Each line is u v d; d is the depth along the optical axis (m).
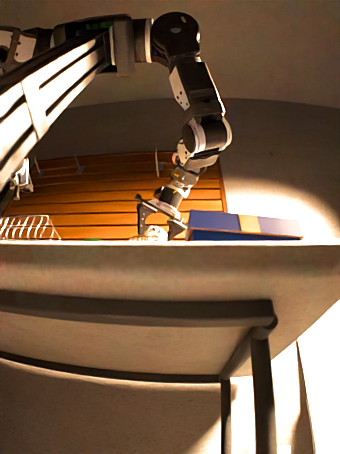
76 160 1.310
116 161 1.394
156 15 1.509
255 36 1.578
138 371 0.611
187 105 0.443
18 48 0.346
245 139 1.520
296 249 0.237
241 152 1.421
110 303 0.267
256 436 0.223
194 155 0.508
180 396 0.653
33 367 0.712
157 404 0.641
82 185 1.274
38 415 0.609
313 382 0.622
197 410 0.623
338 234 0.992
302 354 0.689
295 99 1.944
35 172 1.404
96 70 0.357
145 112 1.866
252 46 1.645
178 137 1.565
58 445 0.552
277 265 0.228
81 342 0.428
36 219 1.135
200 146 0.458
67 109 2.093
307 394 0.600
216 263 0.234
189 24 0.399
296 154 1.399
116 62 0.410
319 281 0.230
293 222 0.341
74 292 0.268
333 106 1.927
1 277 0.258
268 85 1.883
